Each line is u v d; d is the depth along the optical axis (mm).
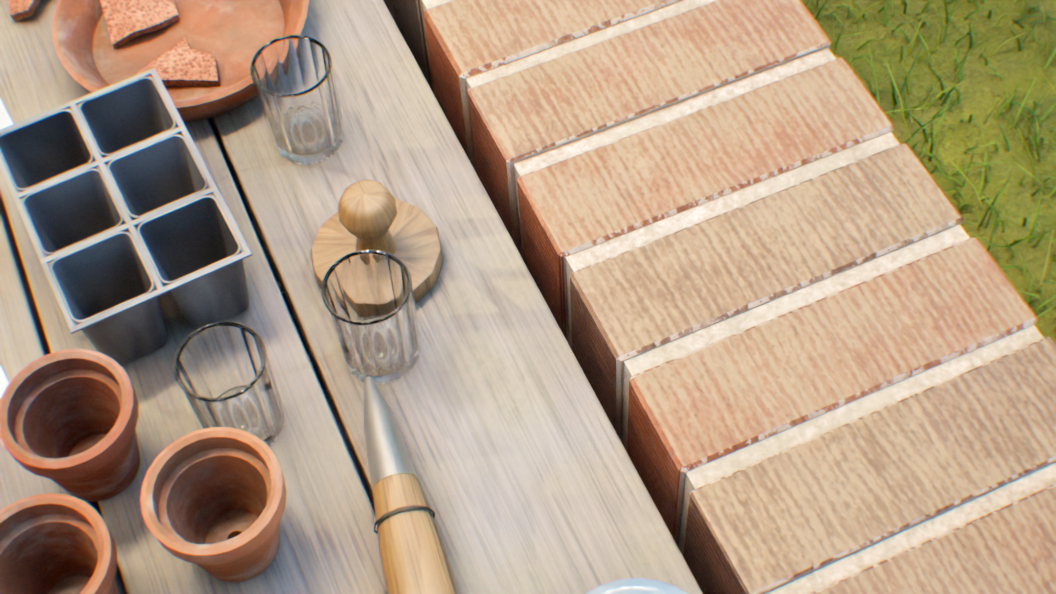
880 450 736
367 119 878
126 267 788
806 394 754
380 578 725
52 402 738
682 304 784
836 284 792
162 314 809
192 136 875
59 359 726
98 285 787
